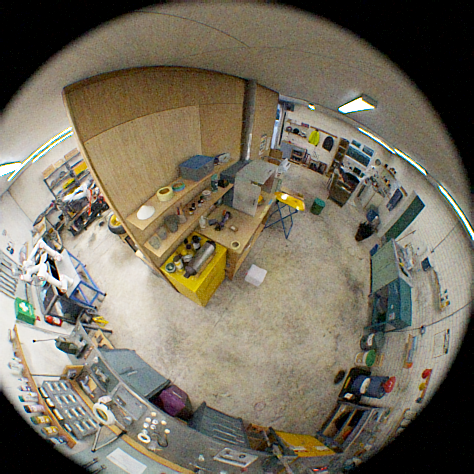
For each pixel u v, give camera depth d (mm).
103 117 368
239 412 1201
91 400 571
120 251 2645
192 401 1308
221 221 1742
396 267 1436
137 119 529
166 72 394
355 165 3585
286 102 3315
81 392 566
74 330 1100
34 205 2023
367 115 534
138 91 395
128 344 1719
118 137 516
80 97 188
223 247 1604
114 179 651
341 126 2845
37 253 1602
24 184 1373
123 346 1689
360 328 1696
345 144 3267
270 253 2612
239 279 2350
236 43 155
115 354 1169
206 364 1644
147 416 630
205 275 1432
